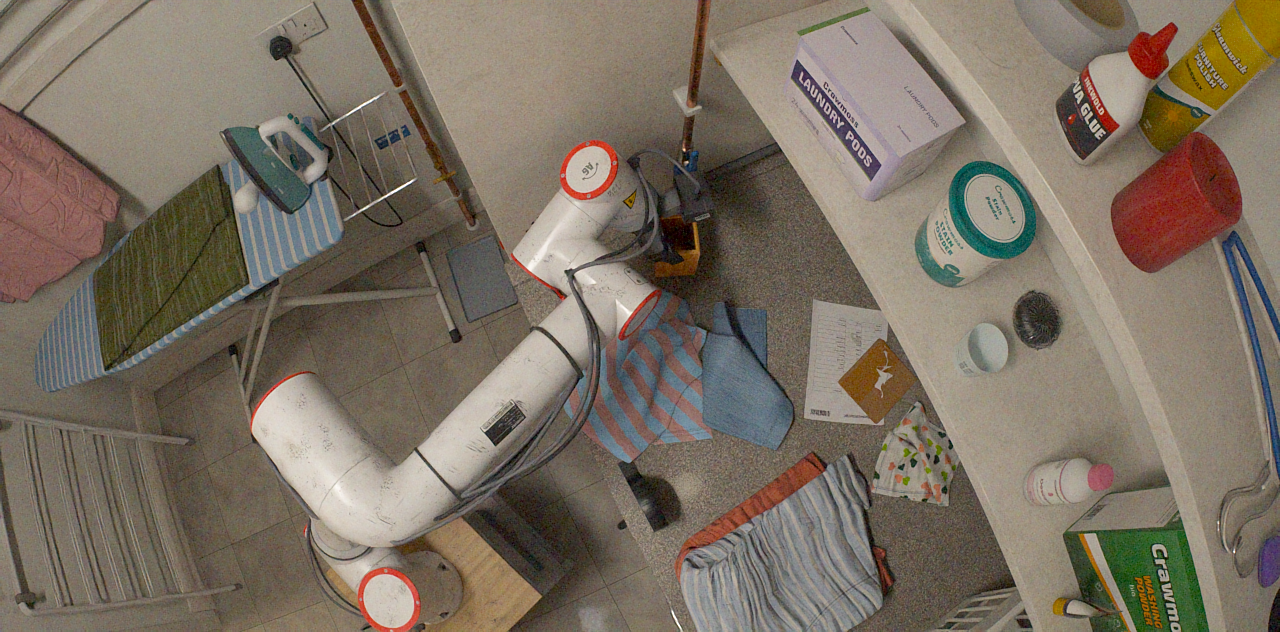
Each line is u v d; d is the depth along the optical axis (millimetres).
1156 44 264
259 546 1795
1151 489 518
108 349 1085
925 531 983
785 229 1141
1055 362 661
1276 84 279
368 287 2061
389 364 1985
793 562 937
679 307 1085
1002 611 755
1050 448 630
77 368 1097
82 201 945
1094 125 339
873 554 952
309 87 1261
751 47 783
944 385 654
